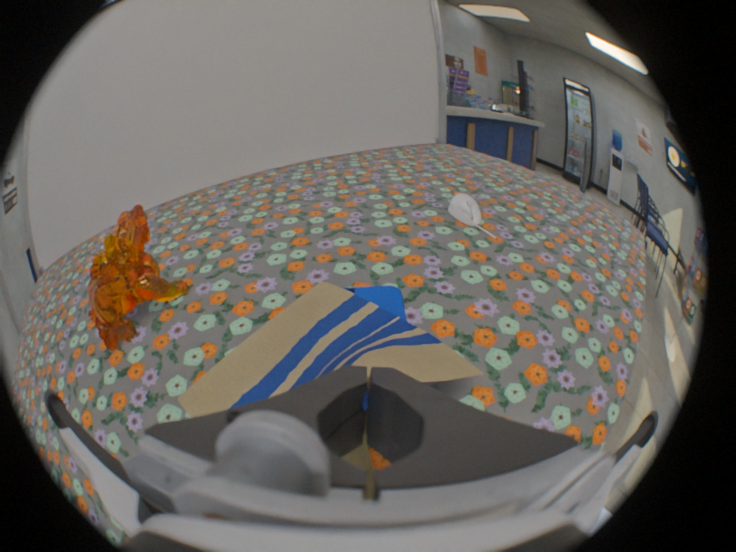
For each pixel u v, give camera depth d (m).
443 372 0.137
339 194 0.487
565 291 0.244
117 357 0.197
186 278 0.302
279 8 0.446
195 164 0.573
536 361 0.181
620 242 0.329
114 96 0.349
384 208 0.427
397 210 0.419
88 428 0.118
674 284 1.060
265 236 0.373
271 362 0.203
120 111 0.386
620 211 2.662
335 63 0.615
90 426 0.121
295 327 0.227
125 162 0.462
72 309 0.252
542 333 0.204
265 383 0.187
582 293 0.237
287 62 0.555
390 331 0.204
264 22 0.457
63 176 0.341
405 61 0.703
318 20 0.516
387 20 0.593
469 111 1.074
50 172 0.292
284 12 0.461
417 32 0.657
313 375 0.179
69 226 0.414
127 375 0.181
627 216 2.534
